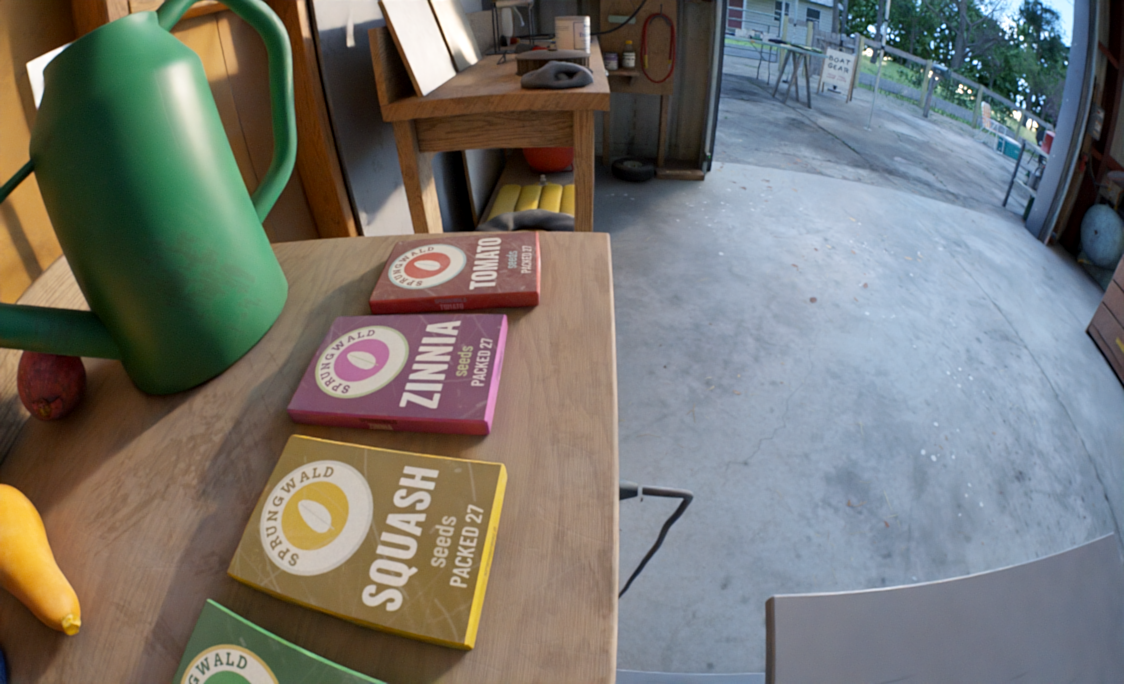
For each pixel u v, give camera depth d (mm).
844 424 1214
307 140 791
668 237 2055
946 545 854
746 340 1516
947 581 179
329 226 936
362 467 194
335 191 874
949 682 132
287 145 326
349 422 222
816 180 2701
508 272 305
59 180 134
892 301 1666
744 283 1770
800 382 1356
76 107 120
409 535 170
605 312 288
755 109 4298
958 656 141
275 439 221
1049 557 157
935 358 1390
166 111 169
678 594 908
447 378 234
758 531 1001
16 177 115
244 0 223
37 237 276
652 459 1188
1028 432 1051
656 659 800
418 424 218
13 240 238
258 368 263
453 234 374
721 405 1310
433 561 162
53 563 124
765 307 1650
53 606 102
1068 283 1854
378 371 240
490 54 1290
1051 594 137
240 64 585
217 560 165
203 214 215
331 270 345
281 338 284
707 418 1278
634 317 1629
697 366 1435
